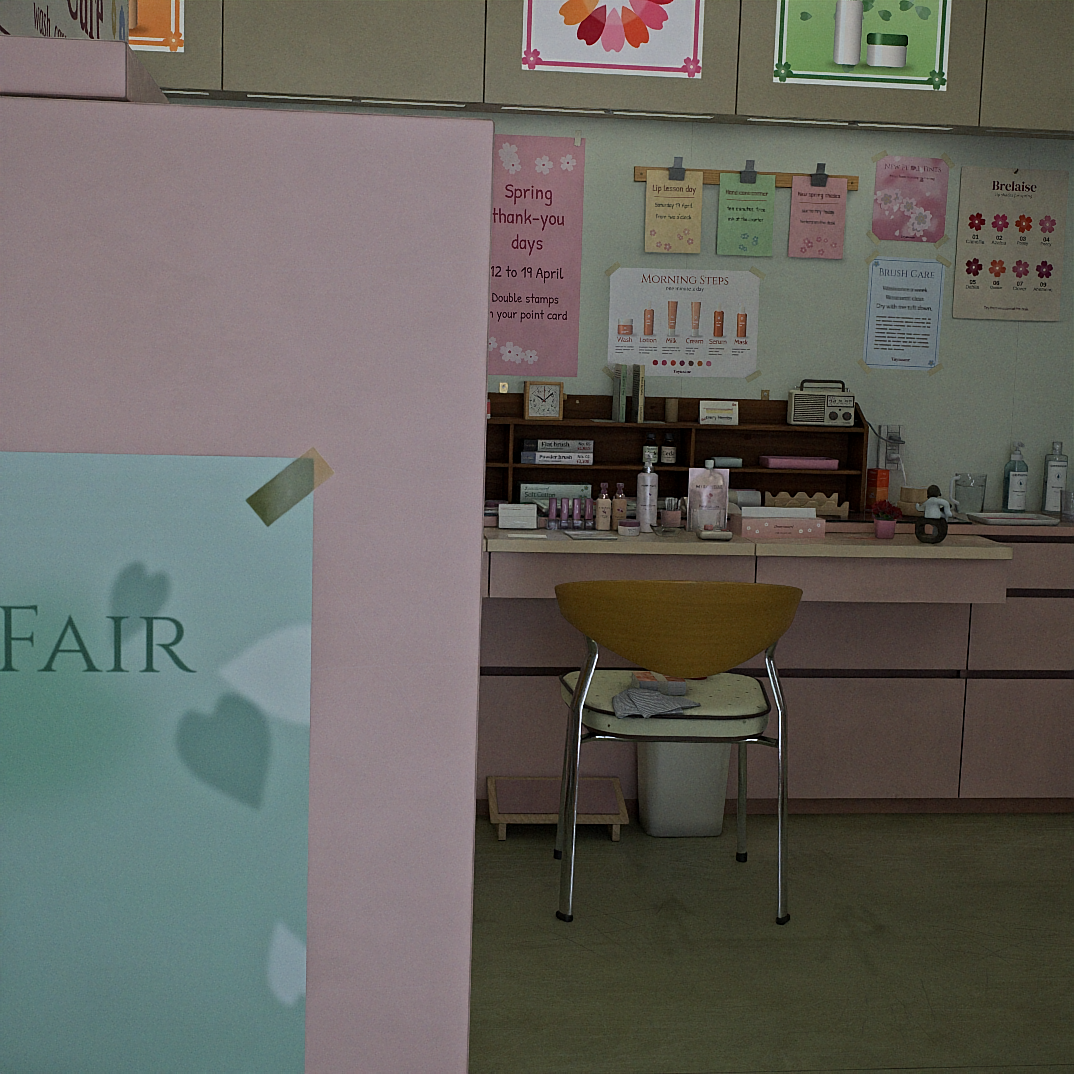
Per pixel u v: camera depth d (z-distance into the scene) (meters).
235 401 0.588
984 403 4.640
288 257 0.584
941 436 4.637
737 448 4.553
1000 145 4.553
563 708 4.240
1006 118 4.339
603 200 4.444
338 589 0.601
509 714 4.225
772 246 4.514
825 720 4.327
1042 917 3.654
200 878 0.608
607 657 4.236
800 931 3.522
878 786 4.367
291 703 0.604
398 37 4.131
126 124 0.572
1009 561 4.331
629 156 4.437
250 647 0.599
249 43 4.091
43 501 0.584
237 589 0.596
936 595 4.090
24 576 0.587
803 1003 3.147
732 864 3.946
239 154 0.578
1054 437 4.677
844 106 4.284
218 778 0.604
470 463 0.601
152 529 0.590
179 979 0.612
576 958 3.333
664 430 4.522
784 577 4.038
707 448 4.543
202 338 0.584
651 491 4.116
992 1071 2.882
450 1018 0.626
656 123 4.435
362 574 0.601
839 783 4.353
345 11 4.108
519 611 4.194
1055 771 4.421
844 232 4.532
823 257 4.521
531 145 4.402
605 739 3.576
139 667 0.595
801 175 4.486
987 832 4.265
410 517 0.601
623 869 3.885
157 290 0.580
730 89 4.244
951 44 4.296
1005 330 4.621
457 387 0.597
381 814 0.613
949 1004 3.164
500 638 4.197
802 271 4.532
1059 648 4.378
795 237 4.504
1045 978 3.307
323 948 0.617
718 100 4.244
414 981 0.623
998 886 3.850
